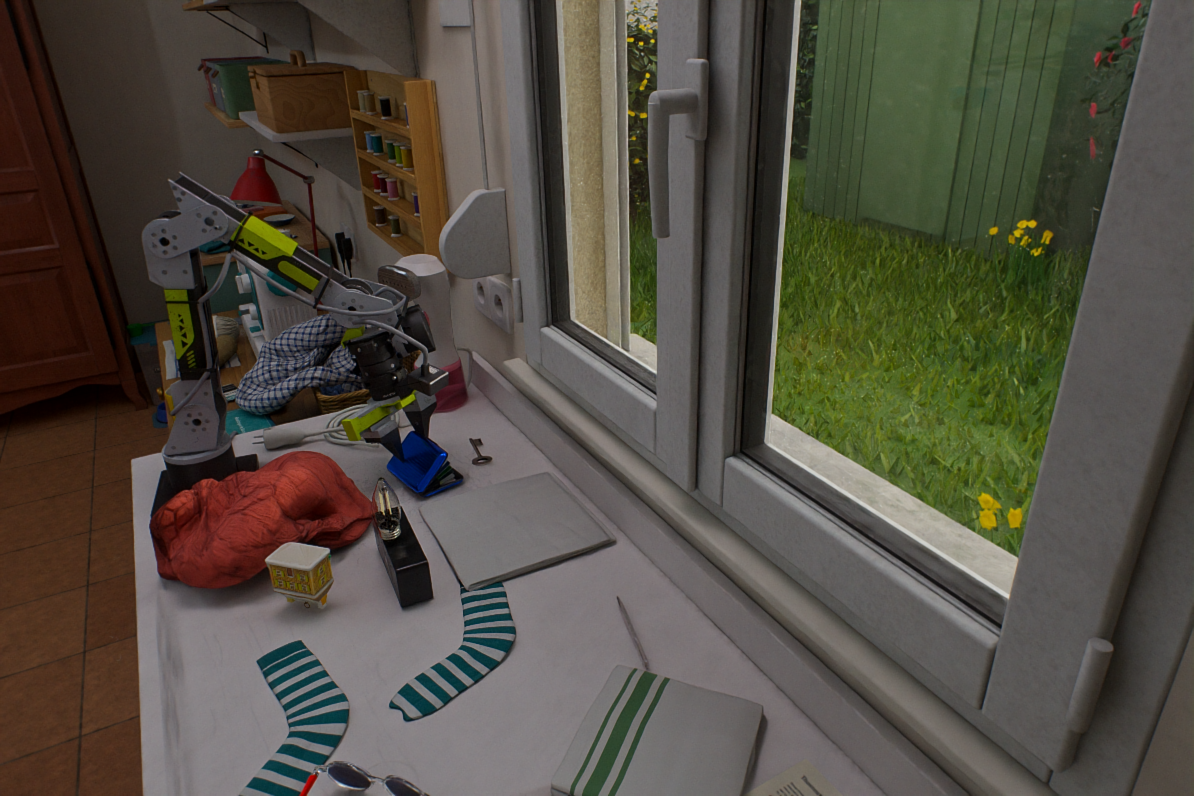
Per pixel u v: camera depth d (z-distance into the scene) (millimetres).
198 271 1121
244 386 1649
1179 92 403
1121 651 520
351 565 1065
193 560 979
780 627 849
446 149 1466
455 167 1445
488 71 1213
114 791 1792
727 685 858
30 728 1960
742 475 827
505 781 758
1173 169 413
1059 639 538
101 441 3315
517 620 959
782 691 848
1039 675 559
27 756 1885
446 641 930
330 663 904
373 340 1163
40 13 3352
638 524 1063
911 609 655
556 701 844
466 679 870
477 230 1264
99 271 3301
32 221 3113
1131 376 456
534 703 843
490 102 1234
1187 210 412
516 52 1070
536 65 1073
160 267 1066
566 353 1153
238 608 993
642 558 1062
